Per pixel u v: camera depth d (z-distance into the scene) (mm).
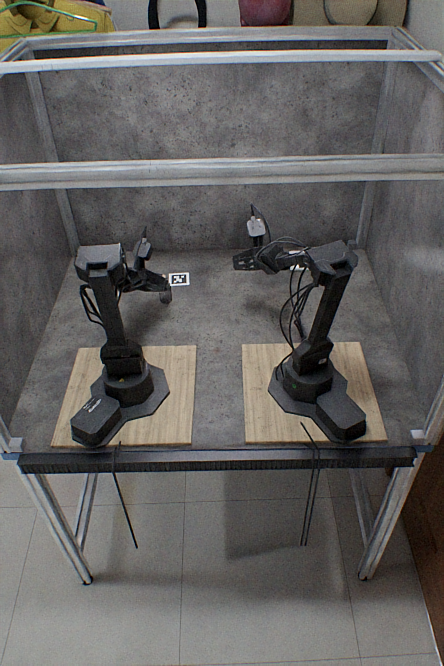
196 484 2172
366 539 1752
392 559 1916
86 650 1710
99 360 1499
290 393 1362
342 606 1798
